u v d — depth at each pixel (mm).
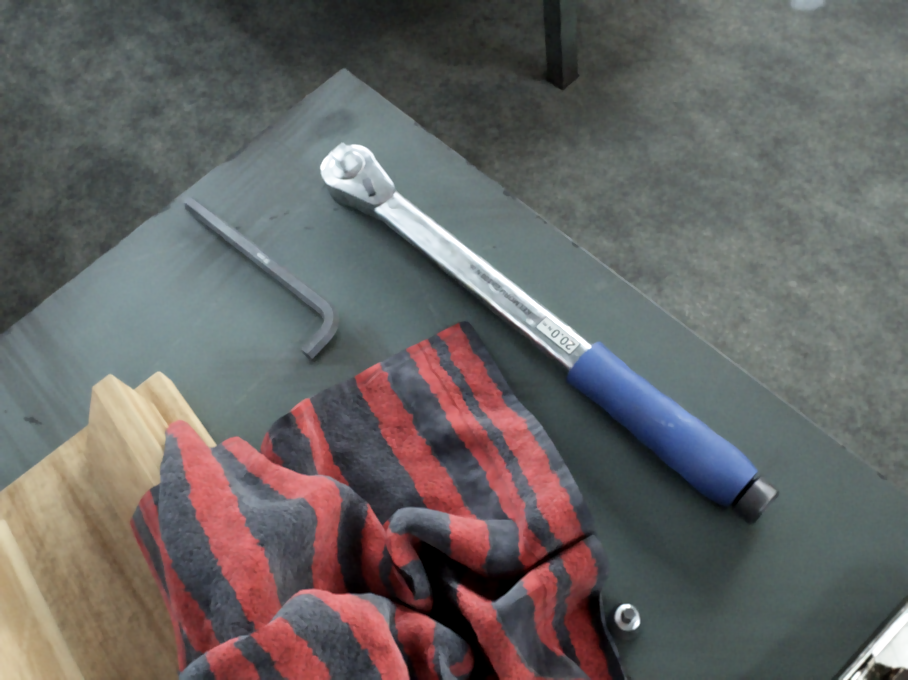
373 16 1596
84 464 506
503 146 1387
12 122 1624
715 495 430
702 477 431
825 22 1399
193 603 387
